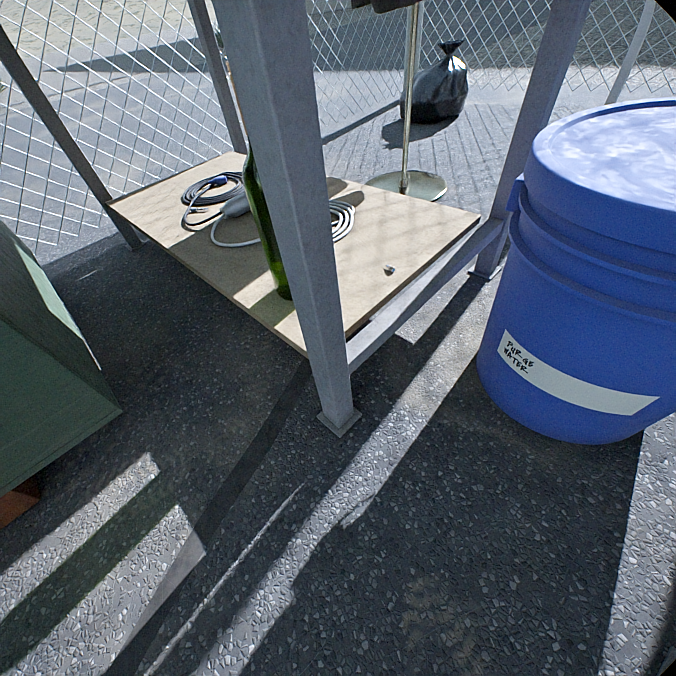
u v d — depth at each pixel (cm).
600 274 28.9
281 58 18.2
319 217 26.4
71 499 52.4
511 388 47.6
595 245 28.1
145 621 40.3
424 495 45.5
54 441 46.6
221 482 50.9
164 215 84.9
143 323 81.5
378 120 176.2
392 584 39.3
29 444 44.3
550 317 35.7
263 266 61.3
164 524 47.7
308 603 39.2
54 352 43.1
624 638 33.8
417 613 37.2
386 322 49.4
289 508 46.9
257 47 17.3
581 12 42.4
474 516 43.0
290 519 45.8
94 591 43.2
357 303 50.4
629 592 36.2
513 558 39.4
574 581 37.4
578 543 39.6
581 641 34.1
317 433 54.4
